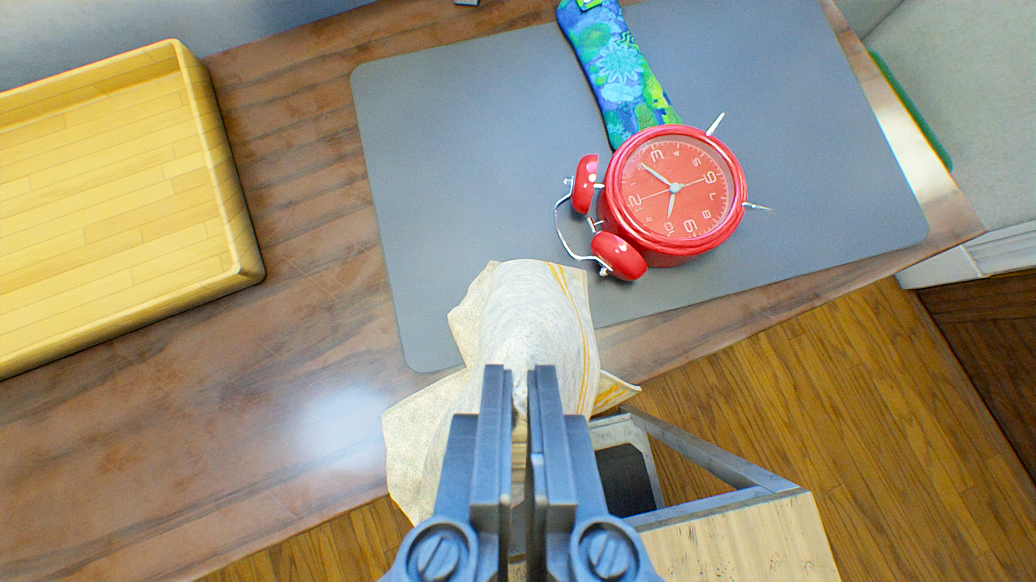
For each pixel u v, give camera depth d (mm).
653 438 1065
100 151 353
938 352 1117
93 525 297
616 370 322
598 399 303
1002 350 995
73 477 303
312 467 306
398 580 53
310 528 298
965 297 1029
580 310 286
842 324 1132
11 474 304
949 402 1089
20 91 334
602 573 56
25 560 292
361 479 304
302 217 348
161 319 324
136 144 355
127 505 300
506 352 114
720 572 370
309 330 328
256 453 308
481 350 154
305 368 321
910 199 350
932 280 1065
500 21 391
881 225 345
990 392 1059
